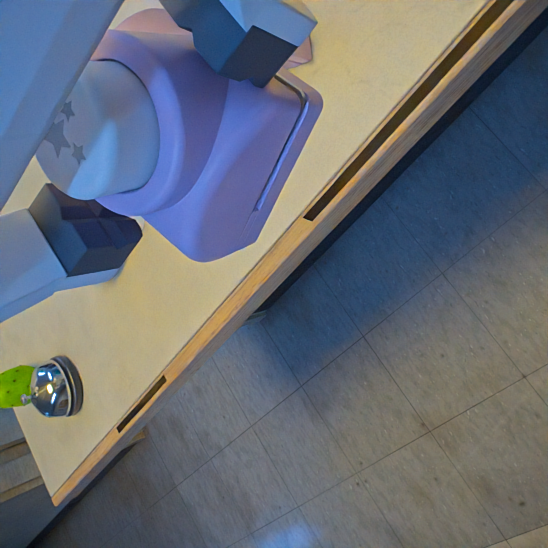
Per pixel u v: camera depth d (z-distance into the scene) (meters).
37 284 0.104
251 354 1.794
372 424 1.509
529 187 1.154
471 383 1.300
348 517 1.614
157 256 0.550
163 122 0.085
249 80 0.092
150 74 0.083
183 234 0.100
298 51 0.379
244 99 0.093
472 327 1.279
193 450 2.084
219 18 0.081
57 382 0.677
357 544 1.605
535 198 1.149
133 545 2.498
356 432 1.550
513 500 1.271
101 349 0.651
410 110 0.348
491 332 1.251
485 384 1.278
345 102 0.379
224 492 1.993
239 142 0.091
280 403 1.736
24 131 0.055
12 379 0.728
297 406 1.689
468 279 1.270
